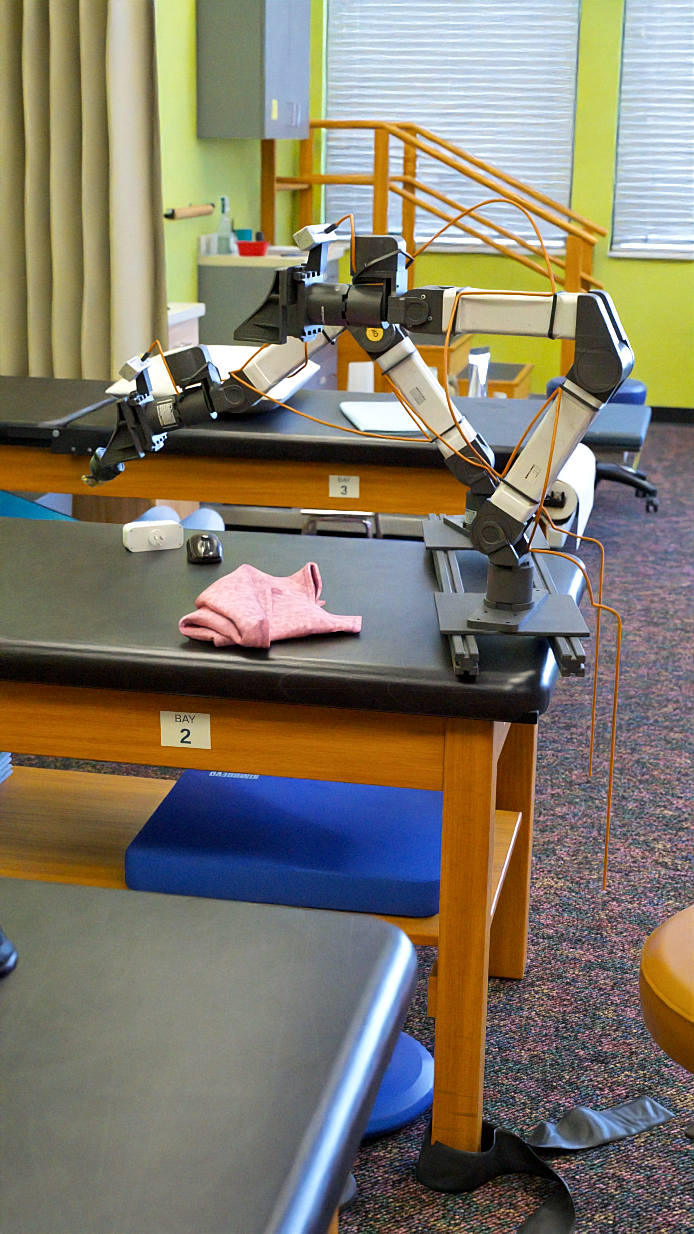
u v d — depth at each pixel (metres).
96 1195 1.121
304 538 2.965
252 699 2.300
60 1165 1.153
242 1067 1.280
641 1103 2.668
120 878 2.640
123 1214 1.103
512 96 8.800
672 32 8.581
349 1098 1.263
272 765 2.359
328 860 2.569
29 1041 1.309
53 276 5.288
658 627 5.283
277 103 7.467
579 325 2.211
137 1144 1.179
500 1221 2.372
